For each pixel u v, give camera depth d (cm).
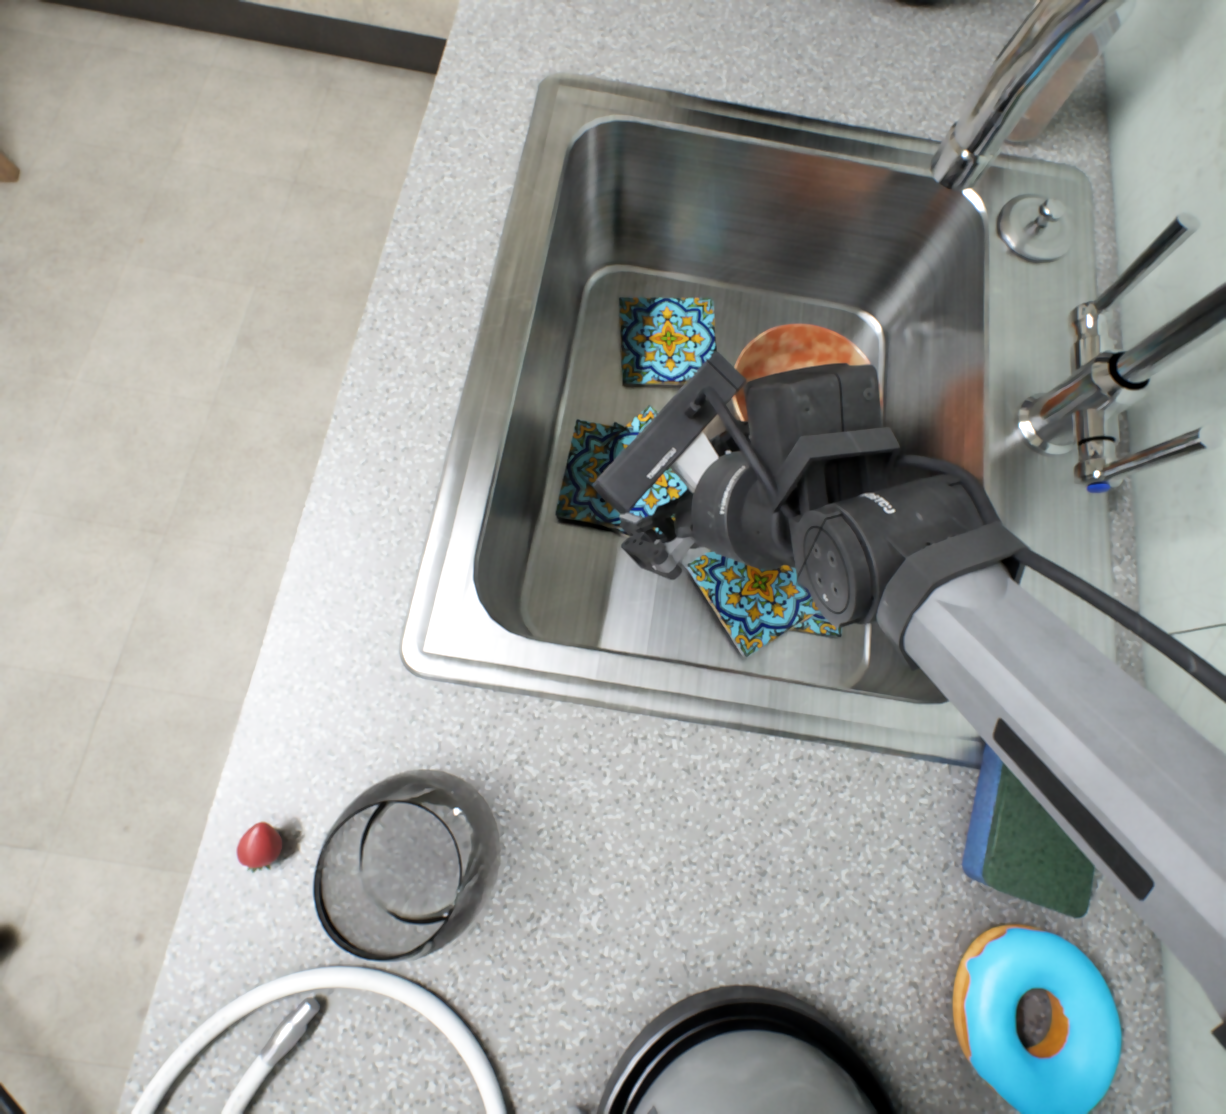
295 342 149.8
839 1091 32.6
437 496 47.1
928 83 61.5
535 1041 38.8
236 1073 37.4
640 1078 37.5
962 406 55.8
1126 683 22.0
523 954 40.0
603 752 43.5
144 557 134.5
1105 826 19.5
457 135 56.1
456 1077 38.1
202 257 154.0
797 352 68.5
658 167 61.8
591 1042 39.0
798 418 32.6
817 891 42.1
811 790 43.7
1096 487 45.0
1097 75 63.4
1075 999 38.5
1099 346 47.0
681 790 43.2
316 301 153.0
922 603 26.4
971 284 57.9
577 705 44.2
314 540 45.9
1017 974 38.4
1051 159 60.1
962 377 56.6
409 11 158.8
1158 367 41.9
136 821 121.5
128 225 154.9
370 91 170.4
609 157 61.1
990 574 26.2
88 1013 113.1
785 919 41.5
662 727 44.2
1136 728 20.6
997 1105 39.6
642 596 63.9
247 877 40.1
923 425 61.8
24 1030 111.9
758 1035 36.3
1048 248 56.1
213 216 157.1
